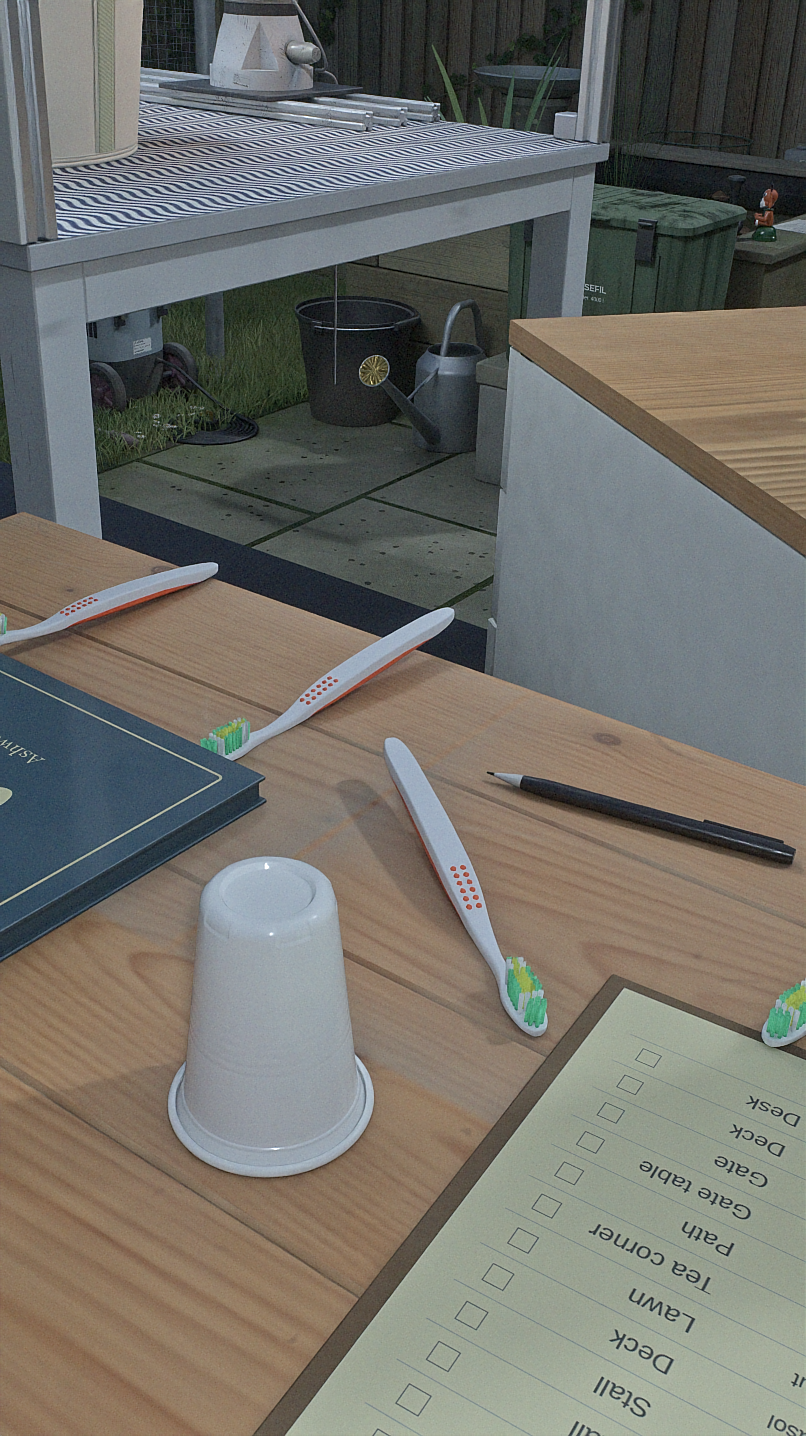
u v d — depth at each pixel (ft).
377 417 11.263
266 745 2.281
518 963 1.746
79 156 4.391
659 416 3.169
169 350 11.514
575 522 3.639
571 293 5.528
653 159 13.149
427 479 10.261
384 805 2.139
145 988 1.759
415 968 1.810
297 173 4.444
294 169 4.511
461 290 11.132
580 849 2.056
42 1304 1.358
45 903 1.826
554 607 3.837
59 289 3.544
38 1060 1.643
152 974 1.783
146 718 2.344
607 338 3.743
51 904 1.833
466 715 2.390
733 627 2.950
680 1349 1.324
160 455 10.514
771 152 14.771
